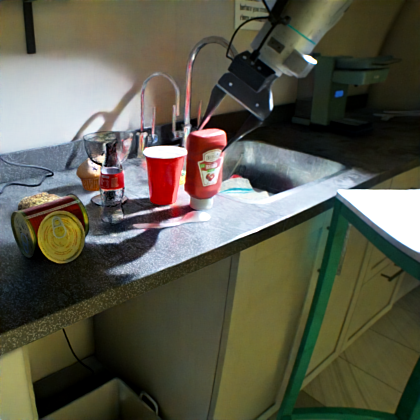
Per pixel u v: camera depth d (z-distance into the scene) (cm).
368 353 156.3
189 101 125.9
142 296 113.1
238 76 63.3
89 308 57.4
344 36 175.7
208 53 133.3
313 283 102.4
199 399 101.3
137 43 117.3
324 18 58.0
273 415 134.5
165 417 119.5
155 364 116.7
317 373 136.2
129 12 112.3
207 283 87.6
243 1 133.3
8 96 102.6
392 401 136.0
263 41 59.0
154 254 67.4
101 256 67.8
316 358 130.7
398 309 181.0
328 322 123.9
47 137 112.4
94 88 115.0
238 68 62.6
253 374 103.4
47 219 65.7
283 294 95.8
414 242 60.6
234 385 99.2
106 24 109.9
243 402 107.1
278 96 161.9
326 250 89.5
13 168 108.4
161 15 118.2
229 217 79.7
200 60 132.5
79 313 56.7
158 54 122.7
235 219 78.6
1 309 55.5
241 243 72.6
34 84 105.1
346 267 115.9
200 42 114.3
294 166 125.4
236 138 76.2
